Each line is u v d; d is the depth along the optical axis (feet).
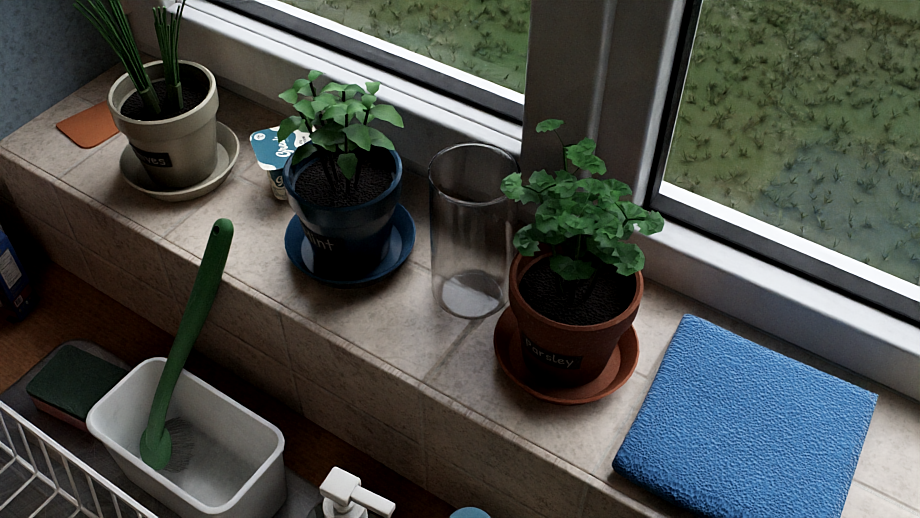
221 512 2.329
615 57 2.160
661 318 2.495
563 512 2.308
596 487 2.139
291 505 2.676
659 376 2.274
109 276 3.101
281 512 2.660
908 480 2.147
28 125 3.068
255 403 2.936
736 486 2.061
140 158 2.740
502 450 2.279
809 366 2.288
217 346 2.935
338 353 2.457
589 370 2.250
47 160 2.942
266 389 2.930
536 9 2.111
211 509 2.328
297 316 2.493
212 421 2.719
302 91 2.327
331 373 2.565
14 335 3.119
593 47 2.088
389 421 2.550
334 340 2.437
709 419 2.188
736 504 2.031
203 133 2.708
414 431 2.499
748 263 2.416
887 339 2.241
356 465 2.782
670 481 2.077
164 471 2.735
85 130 3.034
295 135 2.770
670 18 2.014
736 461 2.108
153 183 2.841
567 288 2.220
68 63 3.131
